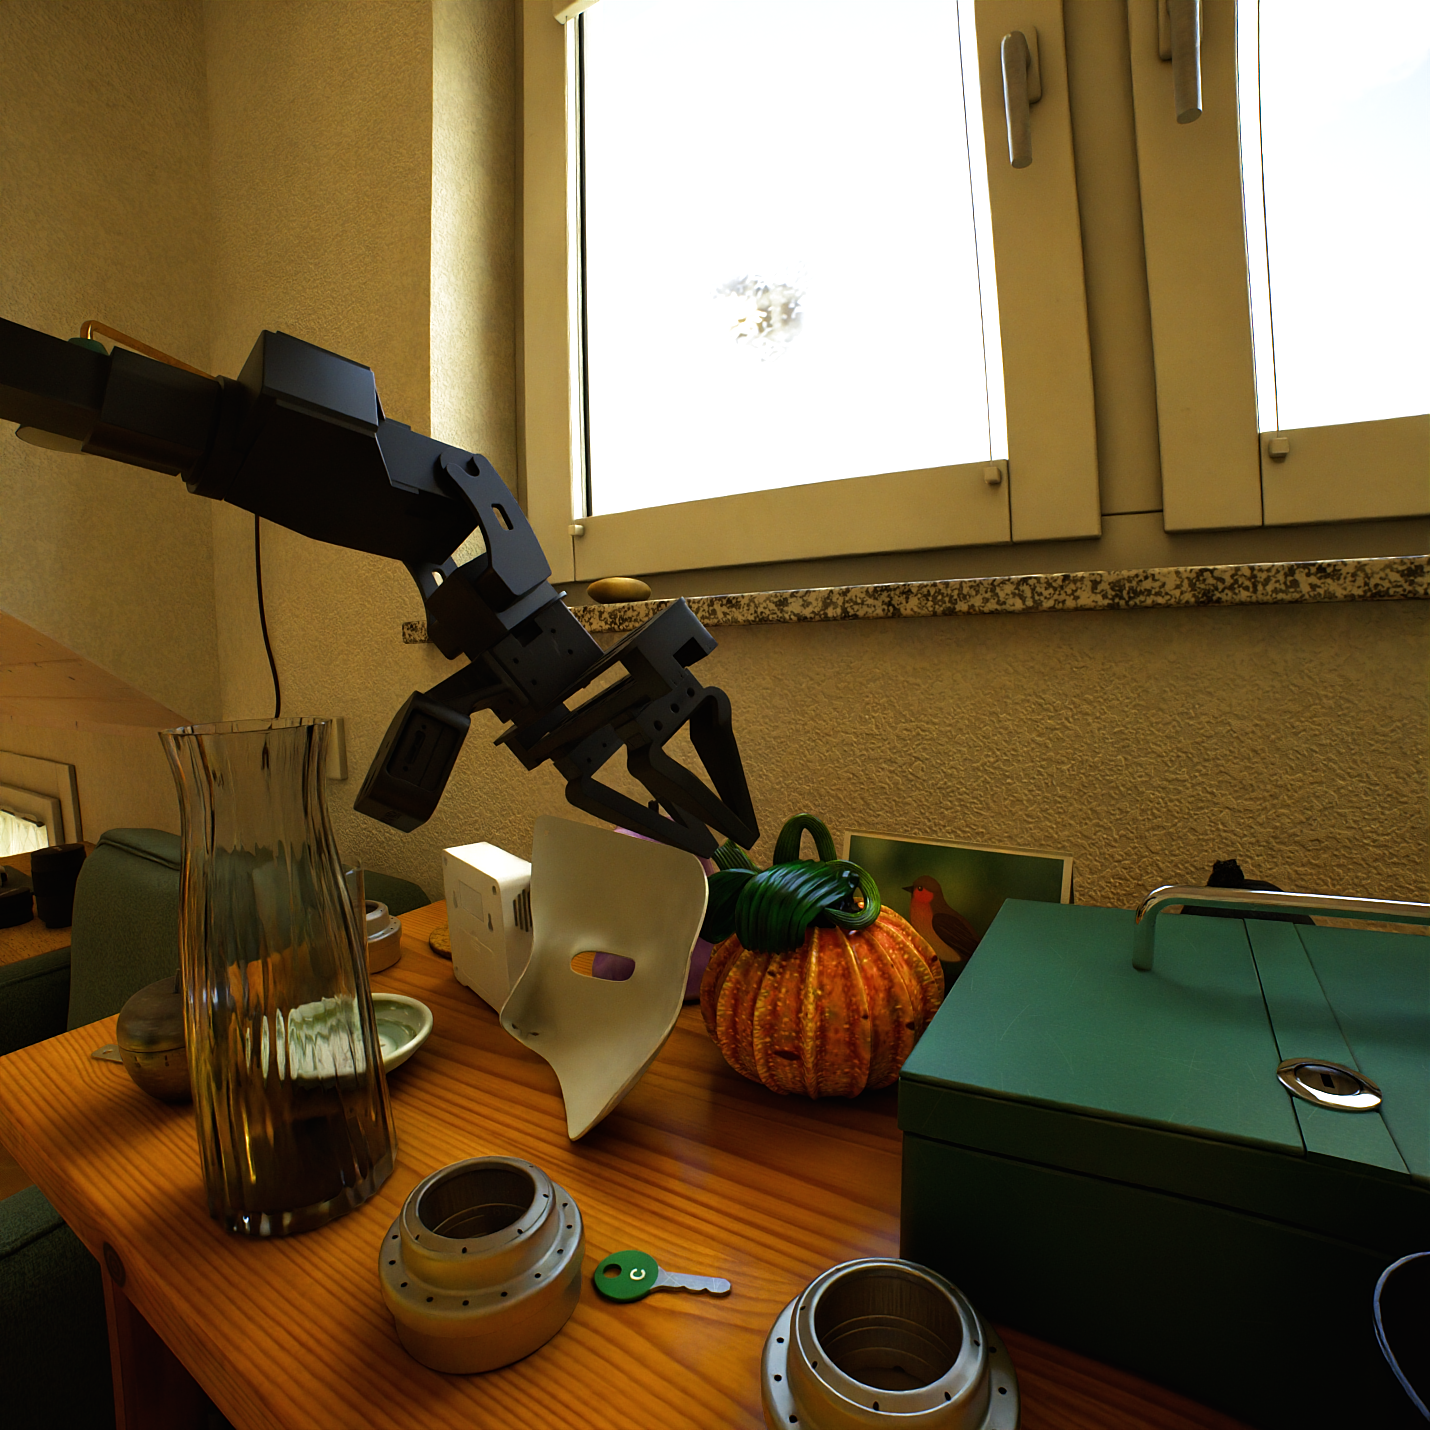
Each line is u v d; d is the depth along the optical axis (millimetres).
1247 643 460
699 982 476
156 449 242
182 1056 338
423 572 348
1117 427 606
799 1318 190
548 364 888
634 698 311
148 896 716
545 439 897
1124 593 469
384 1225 274
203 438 242
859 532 709
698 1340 223
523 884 445
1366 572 398
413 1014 424
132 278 1009
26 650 1084
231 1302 236
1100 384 609
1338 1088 196
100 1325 460
